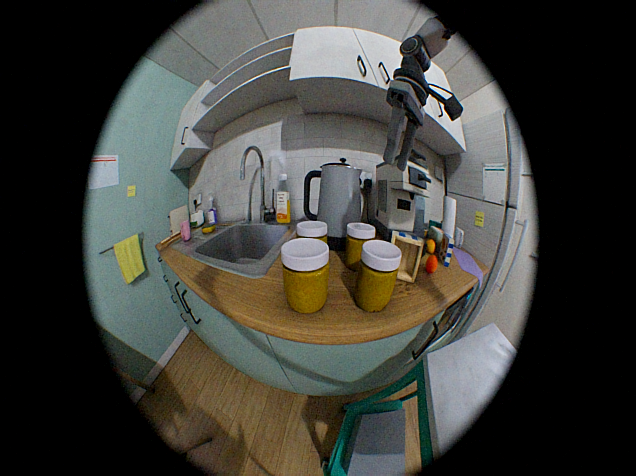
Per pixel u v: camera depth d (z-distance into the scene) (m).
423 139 0.392
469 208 0.197
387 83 0.173
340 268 0.299
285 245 0.194
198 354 0.438
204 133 0.492
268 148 0.633
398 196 0.368
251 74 0.294
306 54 0.170
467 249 0.232
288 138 0.606
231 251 0.643
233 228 0.662
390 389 0.110
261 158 0.588
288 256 0.163
